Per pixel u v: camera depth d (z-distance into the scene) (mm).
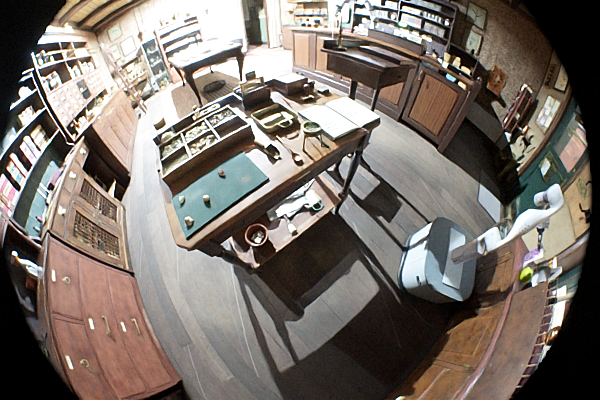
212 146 423
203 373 565
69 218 404
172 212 351
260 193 373
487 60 925
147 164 1571
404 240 1031
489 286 471
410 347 619
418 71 1257
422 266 678
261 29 4862
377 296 850
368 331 736
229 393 500
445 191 1234
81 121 805
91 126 747
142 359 376
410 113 1606
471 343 299
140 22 1480
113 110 1277
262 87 556
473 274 564
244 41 3936
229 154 446
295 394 525
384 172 1364
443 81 1026
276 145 456
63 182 391
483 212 1068
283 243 856
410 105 1535
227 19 2998
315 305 855
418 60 1097
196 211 347
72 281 250
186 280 920
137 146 1835
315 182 1058
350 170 776
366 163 1373
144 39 1949
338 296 875
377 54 580
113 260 722
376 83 570
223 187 380
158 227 1132
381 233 1074
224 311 829
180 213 345
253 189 377
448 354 379
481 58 1013
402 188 1269
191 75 1663
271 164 418
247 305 857
